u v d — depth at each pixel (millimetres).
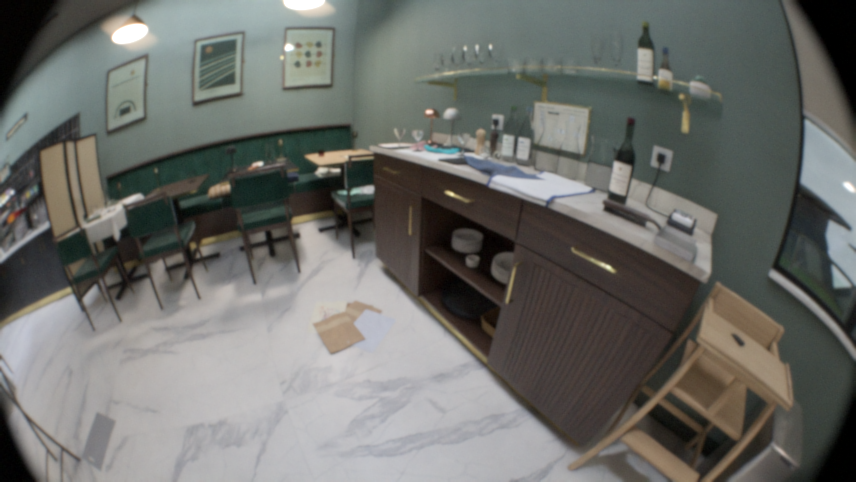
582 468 778
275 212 1845
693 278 439
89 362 736
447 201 1197
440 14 1482
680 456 659
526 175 975
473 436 975
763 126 324
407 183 1447
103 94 1067
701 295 711
